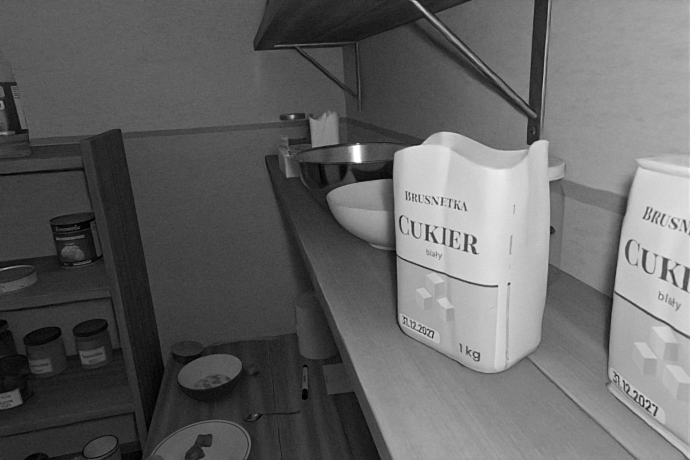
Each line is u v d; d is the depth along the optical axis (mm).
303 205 813
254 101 1357
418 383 328
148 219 1382
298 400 1233
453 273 327
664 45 358
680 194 244
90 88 1267
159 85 1298
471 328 325
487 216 298
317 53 1358
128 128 1310
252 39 1314
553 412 294
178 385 1326
